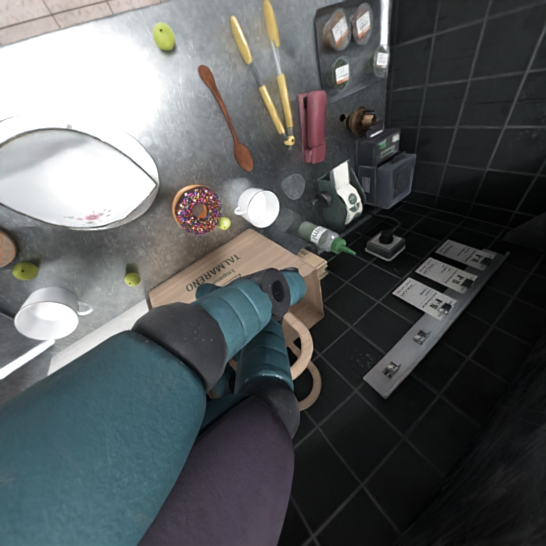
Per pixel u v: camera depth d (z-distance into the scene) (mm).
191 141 382
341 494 292
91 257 384
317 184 606
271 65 386
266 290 64
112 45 266
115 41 266
